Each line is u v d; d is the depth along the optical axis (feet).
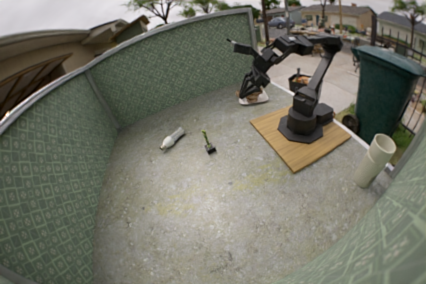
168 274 1.009
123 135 3.103
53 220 0.793
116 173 2.185
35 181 0.732
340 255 0.481
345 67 9.735
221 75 3.588
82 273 0.751
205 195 1.649
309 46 1.177
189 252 1.179
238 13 2.761
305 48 1.177
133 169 2.184
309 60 11.744
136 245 1.251
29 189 0.609
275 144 1.952
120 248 1.212
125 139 2.944
